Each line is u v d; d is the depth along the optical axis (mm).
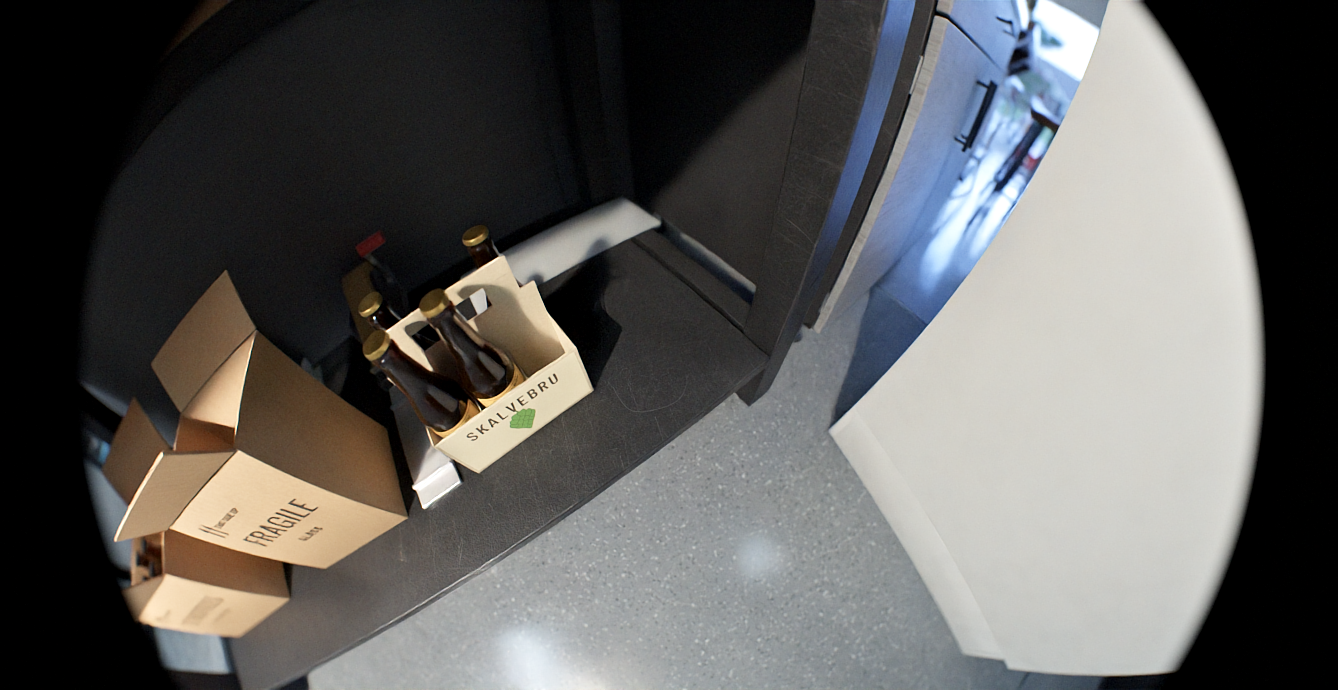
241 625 162
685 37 427
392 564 316
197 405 153
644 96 604
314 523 236
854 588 466
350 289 411
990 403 284
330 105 283
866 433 524
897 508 493
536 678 389
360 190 426
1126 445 123
